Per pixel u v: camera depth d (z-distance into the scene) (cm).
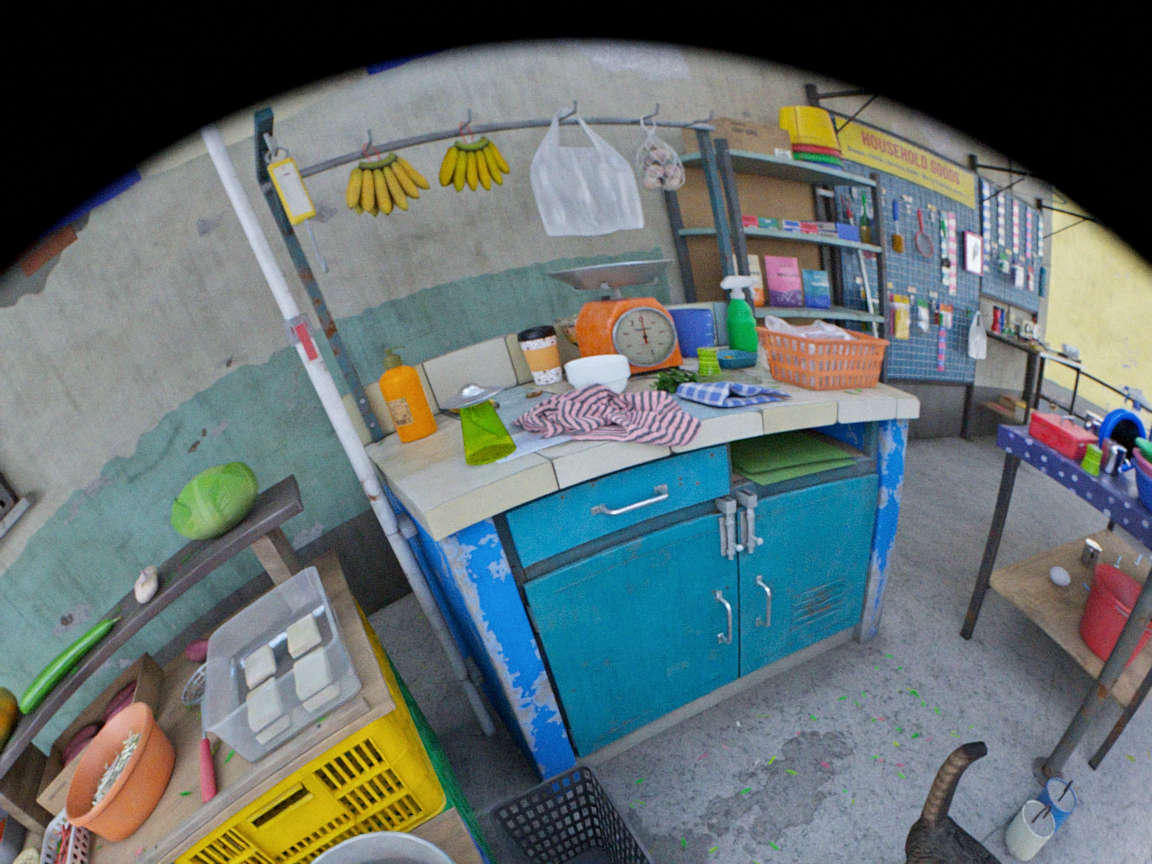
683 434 68.7
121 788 64.8
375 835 75.6
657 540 89.9
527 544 80.6
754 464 89.7
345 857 77.7
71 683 65.5
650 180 45.9
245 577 152.8
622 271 60.4
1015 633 135.4
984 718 123.8
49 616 111.9
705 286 118.4
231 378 92.8
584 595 93.9
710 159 43.1
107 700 89.6
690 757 134.8
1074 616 105.8
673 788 131.7
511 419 81.6
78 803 69.5
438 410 95.2
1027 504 172.7
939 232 82.2
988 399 190.4
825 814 121.2
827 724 132.0
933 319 134.3
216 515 64.8
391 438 92.7
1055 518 165.8
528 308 114.5
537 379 92.2
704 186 75.3
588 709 118.1
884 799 119.8
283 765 68.3
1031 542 157.4
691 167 66.5
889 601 149.2
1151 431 68.1
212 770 70.2
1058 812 97.2
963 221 71.3
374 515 160.8
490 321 114.8
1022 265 83.5
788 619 122.1
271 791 71.1
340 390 116.0
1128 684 92.4
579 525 81.4
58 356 47.9
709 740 136.0
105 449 84.8
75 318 41.5
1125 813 101.2
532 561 83.7
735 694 140.7
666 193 77.8
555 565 88.0
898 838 114.8
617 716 124.0
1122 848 97.7
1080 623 104.3
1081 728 91.8
